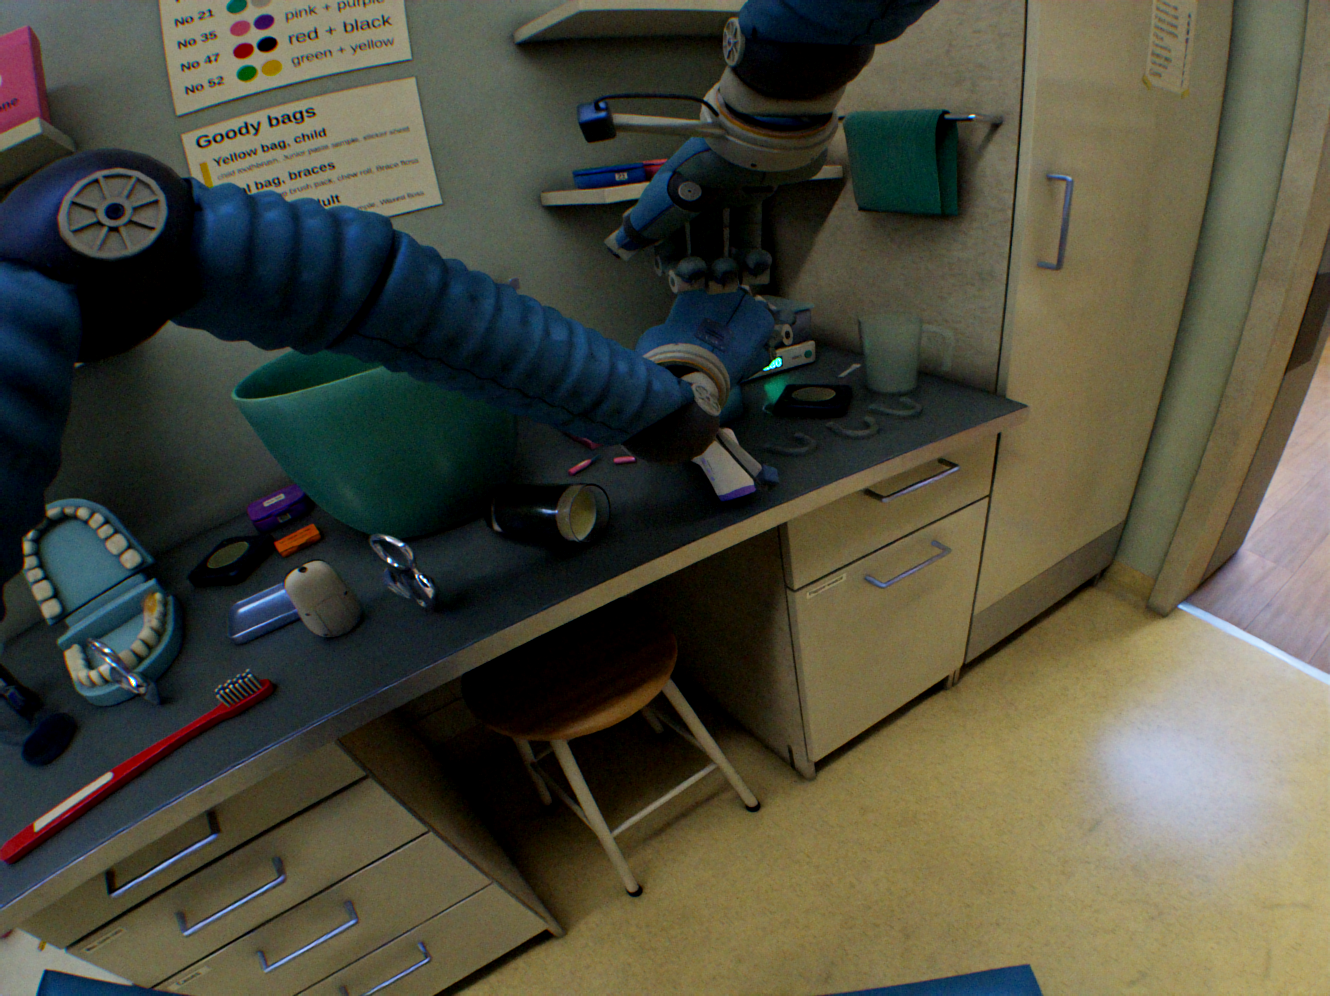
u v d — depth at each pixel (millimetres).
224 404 683
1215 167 962
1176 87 758
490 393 371
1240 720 1421
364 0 447
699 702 1498
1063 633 1654
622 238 514
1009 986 163
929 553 1084
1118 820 1242
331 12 434
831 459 805
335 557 680
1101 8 578
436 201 711
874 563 999
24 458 144
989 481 1076
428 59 564
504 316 339
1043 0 529
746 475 702
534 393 386
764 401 952
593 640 952
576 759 1374
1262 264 1018
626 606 1009
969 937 1073
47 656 554
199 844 462
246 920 570
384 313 277
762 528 733
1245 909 1075
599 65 707
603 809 1279
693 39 753
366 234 247
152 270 166
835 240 993
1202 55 742
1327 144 806
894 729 1434
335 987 718
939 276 906
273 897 586
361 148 597
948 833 1237
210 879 517
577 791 937
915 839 1228
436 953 830
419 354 315
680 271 518
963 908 1116
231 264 196
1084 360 1051
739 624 1116
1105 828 1230
